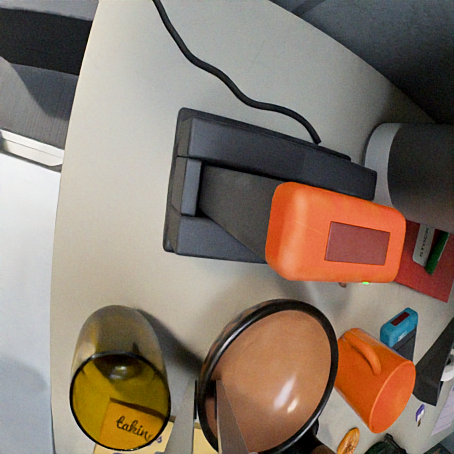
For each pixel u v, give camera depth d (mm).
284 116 292
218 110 269
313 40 291
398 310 402
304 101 297
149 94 246
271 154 229
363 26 262
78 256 243
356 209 113
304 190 106
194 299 287
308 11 279
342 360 335
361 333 349
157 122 252
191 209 214
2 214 294
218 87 265
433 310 447
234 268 297
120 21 226
